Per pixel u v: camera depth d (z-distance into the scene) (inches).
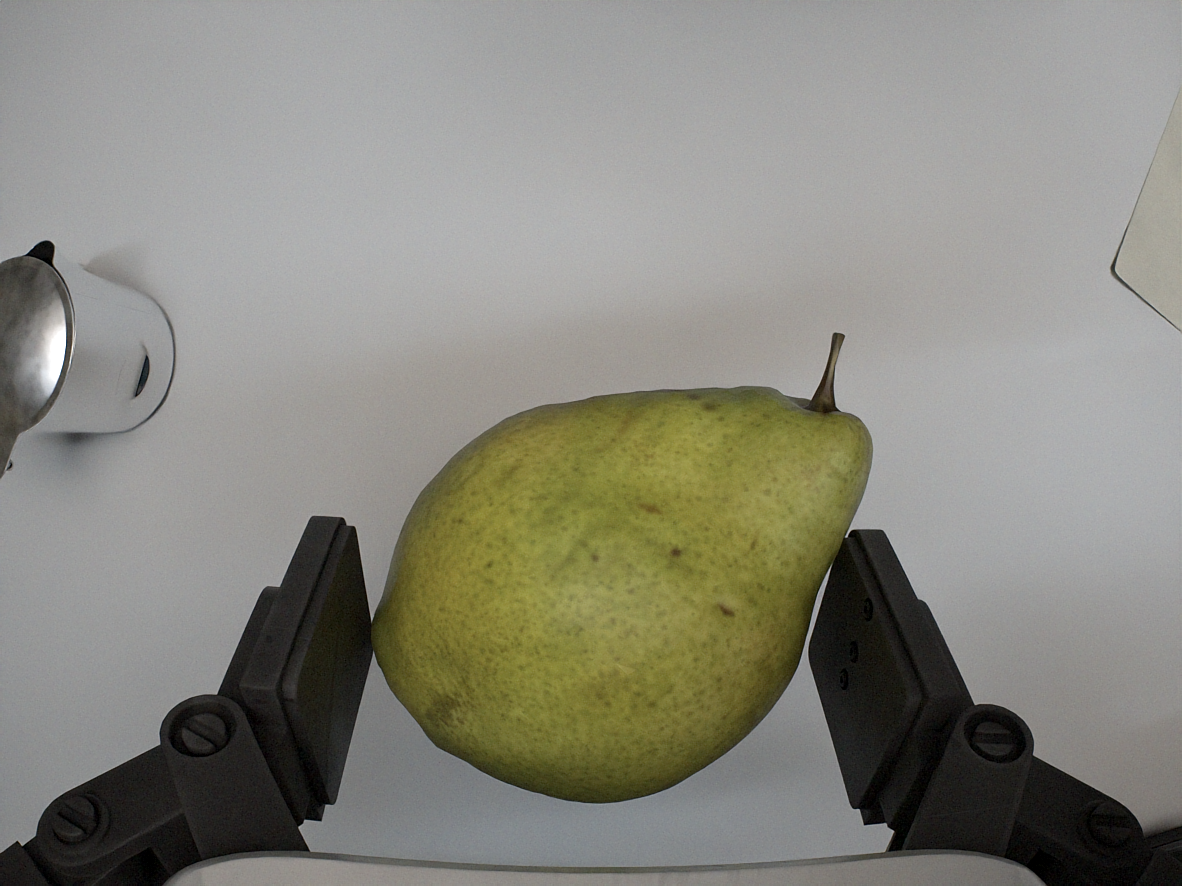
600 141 13.31
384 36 13.71
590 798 4.72
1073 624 12.40
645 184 13.23
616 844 12.97
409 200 13.56
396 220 13.57
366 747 13.38
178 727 3.56
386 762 13.34
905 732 3.97
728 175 13.12
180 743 3.47
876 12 12.97
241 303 13.78
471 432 13.36
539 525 4.51
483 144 13.48
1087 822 3.27
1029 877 2.62
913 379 12.78
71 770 13.92
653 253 13.19
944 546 12.66
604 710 4.33
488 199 13.45
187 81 14.05
